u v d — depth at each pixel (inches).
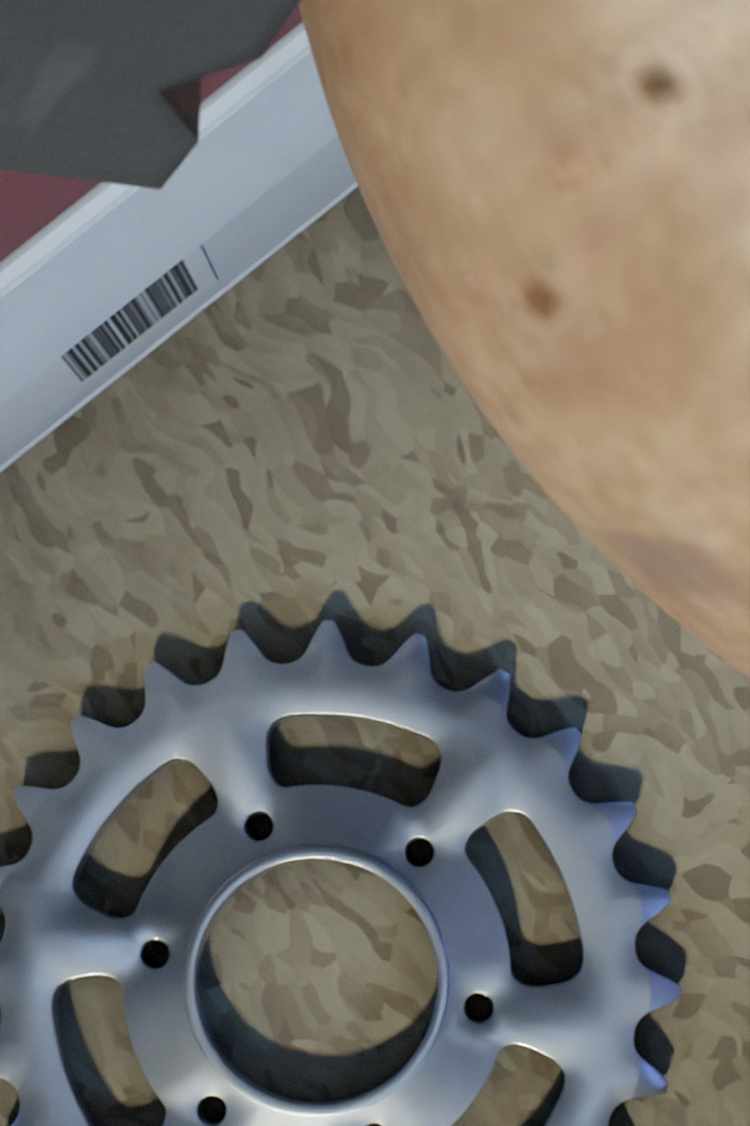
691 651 10.70
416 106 2.32
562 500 2.52
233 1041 10.60
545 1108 10.49
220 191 9.29
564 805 10.48
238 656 10.65
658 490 2.35
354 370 10.95
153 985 10.48
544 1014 10.37
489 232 2.31
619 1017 10.35
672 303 2.21
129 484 10.95
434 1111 10.34
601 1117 10.30
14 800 10.79
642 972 10.37
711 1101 10.45
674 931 10.55
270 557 10.87
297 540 10.87
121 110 2.31
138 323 10.49
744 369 2.21
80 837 10.58
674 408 2.27
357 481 10.89
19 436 10.67
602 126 2.16
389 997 10.59
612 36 2.13
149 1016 10.47
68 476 10.97
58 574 10.91
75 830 10.59
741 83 2.09
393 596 10.81
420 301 2.52
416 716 10.56
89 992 10.67
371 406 10.93
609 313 2.25
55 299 9.05
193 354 11.01
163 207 9.02
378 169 2.45
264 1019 10.61
